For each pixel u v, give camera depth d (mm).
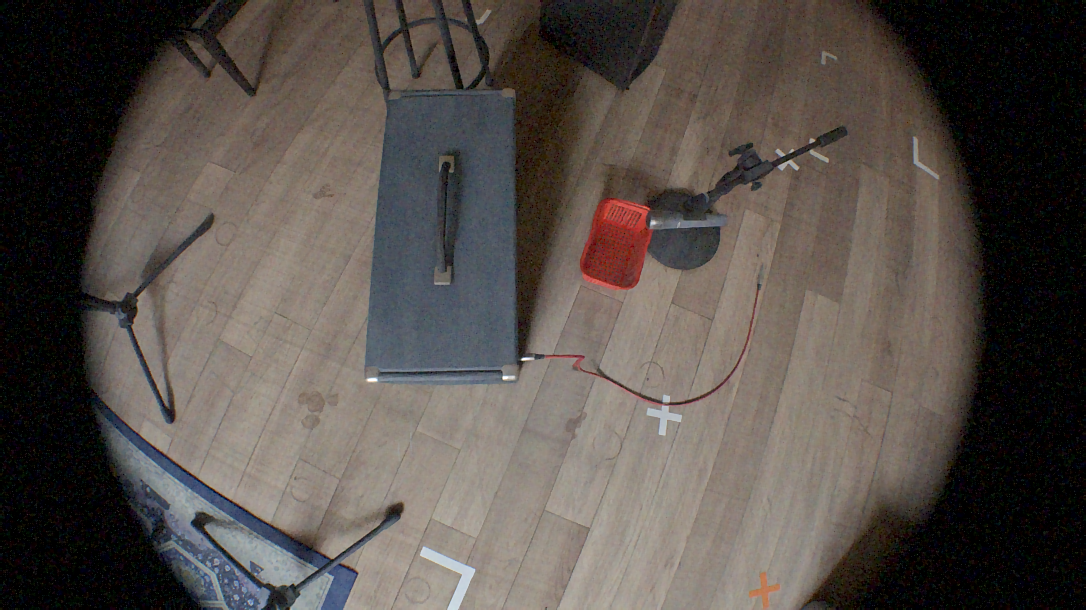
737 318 1132
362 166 1201
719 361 1102
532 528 988
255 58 1293
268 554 936
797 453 1049
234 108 1241
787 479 1032
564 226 1178
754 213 1212
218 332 1069
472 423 1042
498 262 670
